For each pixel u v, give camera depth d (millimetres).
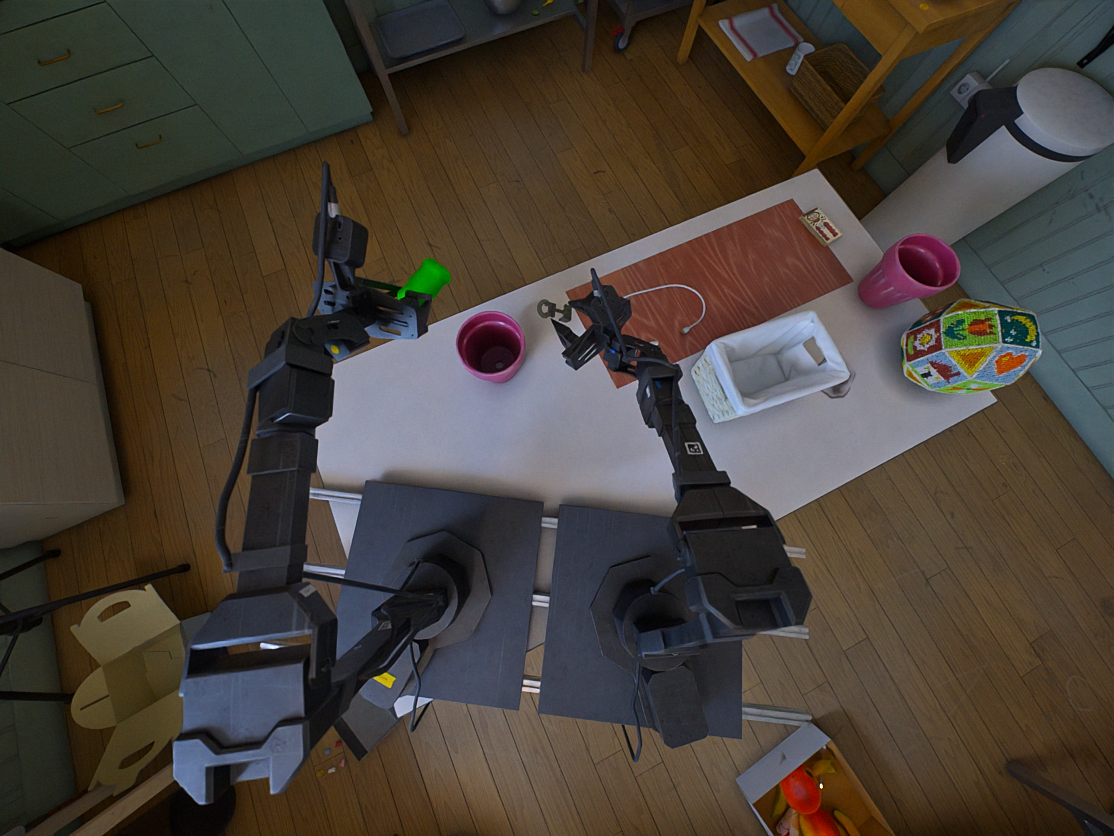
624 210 1788
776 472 754
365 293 411
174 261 1709
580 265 868
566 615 664
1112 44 1095
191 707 244
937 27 1108
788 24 1788
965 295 1689
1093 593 1381
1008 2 1138
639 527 701
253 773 250
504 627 658
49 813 1107
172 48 1342
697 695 587
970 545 1423
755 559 315
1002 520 1446
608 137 1897
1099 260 1298
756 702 1292
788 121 1649
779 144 1894
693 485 378
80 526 1421
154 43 1311
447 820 1205
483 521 702
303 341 339
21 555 1339
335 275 377
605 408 784
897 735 1269
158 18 1264
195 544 1409
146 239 1737
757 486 747
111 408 1536
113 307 1650
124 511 1436
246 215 1772
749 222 899
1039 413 1554
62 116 1370
